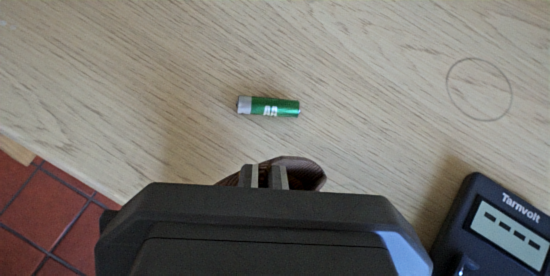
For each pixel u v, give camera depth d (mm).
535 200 388
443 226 357
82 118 359
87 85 369
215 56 394
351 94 399
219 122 374
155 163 355
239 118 377
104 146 354
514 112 416
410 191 376
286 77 396
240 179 222
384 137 389
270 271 137
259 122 378
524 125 412
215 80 386
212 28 403
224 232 154
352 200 177
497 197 360
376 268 142
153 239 148
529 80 430
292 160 278
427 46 428
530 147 405
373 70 411
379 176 376
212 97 380
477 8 452
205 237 151
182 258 139
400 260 165
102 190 349
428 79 415
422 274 167
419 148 390
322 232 159
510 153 400
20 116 353
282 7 421
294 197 175
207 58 392
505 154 399
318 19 422
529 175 396
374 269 141
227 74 390
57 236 1130
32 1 388
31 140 348
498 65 431
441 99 410
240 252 144
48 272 1099
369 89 403
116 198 346
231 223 159
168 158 358
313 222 161
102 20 391
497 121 410
